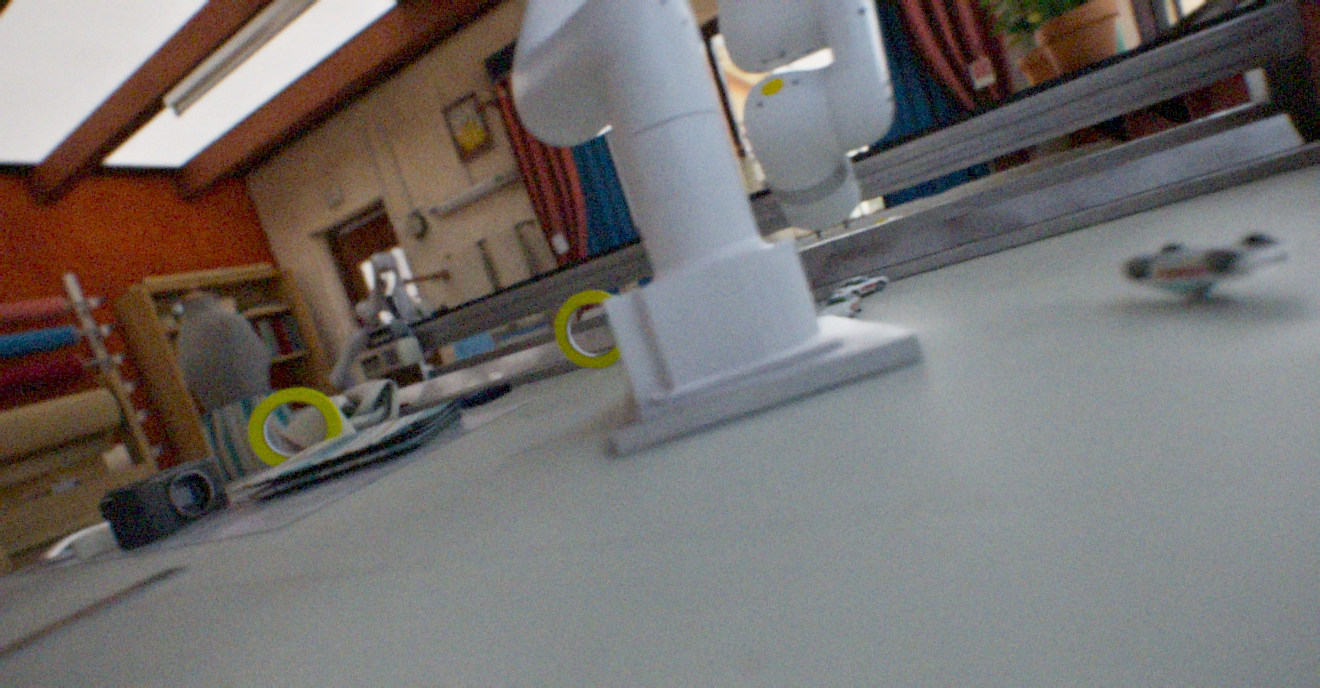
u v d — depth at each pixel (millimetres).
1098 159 819
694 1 2868
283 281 4237
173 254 3930
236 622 305
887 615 148
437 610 239
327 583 319
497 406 875
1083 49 1222
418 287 3978
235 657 260
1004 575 148
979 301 484
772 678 139
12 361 3174
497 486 405
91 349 3461
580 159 3106
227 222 4265
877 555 175
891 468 230
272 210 4392
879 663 133
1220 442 174
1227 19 733
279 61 3182
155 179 3947
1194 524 144
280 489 674
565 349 924
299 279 4436
